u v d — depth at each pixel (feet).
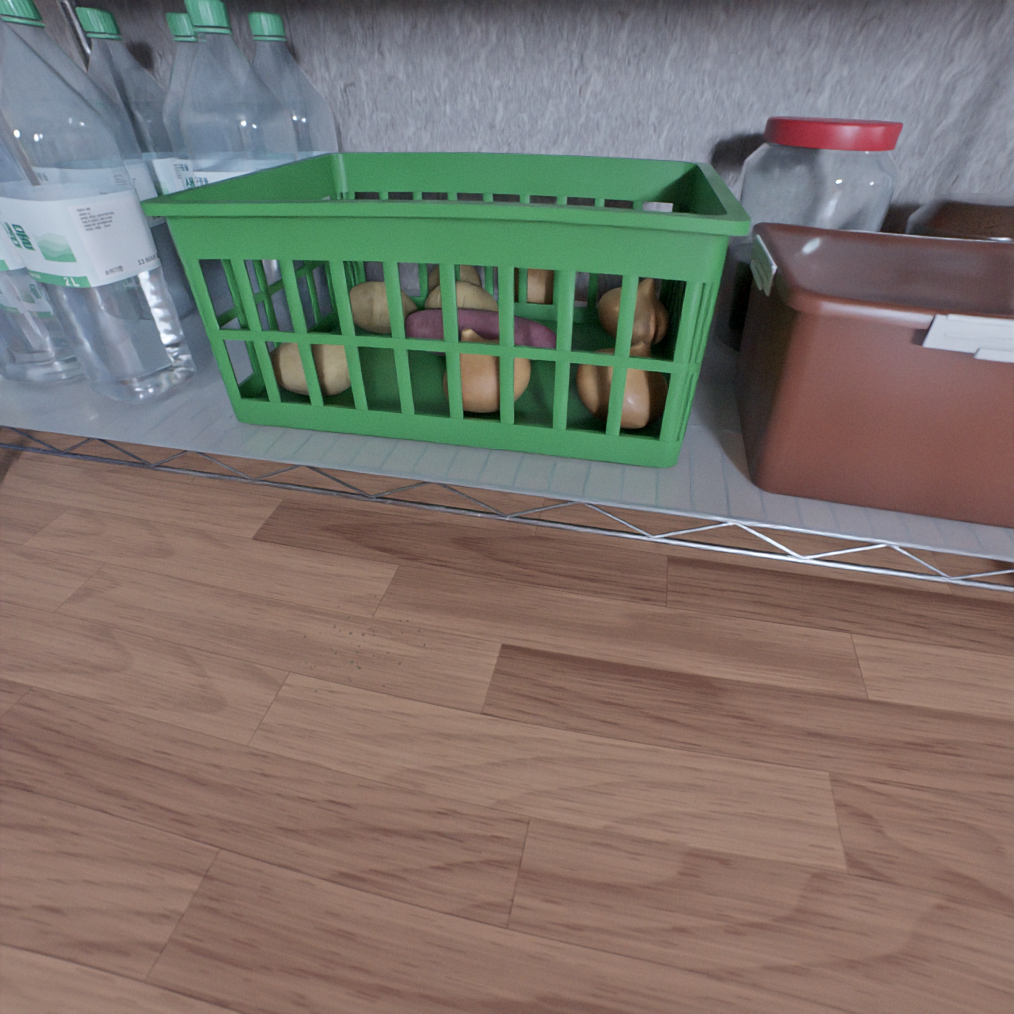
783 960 0.944
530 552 1.789
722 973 0.930
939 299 1.075
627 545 1.816
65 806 1.135
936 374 1.078
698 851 1.093
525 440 1.466
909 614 1.582
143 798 1.153
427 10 1.946
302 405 1.528
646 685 1.411
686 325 1.189
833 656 1.470
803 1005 0.897
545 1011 0.890
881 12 1.718
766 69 1.856
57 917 0.985
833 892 1.026
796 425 1.231
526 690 1.400
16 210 1.356
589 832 1.127
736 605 1.618
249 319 1.380
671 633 1.540
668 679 1.424
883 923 0.986
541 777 1.223
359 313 1.960
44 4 2.205
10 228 1.411
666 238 1.080
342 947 0.956
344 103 2.195
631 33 1.871
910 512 1.306
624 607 1.614
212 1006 0.889
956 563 1.750
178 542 1.805
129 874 1.038
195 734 1.277
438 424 1.485
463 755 1.262
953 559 1.765
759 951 0.954
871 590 1.659
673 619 1.579
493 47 1.978
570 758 1.258
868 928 0.980
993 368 1.043
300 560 1.749
